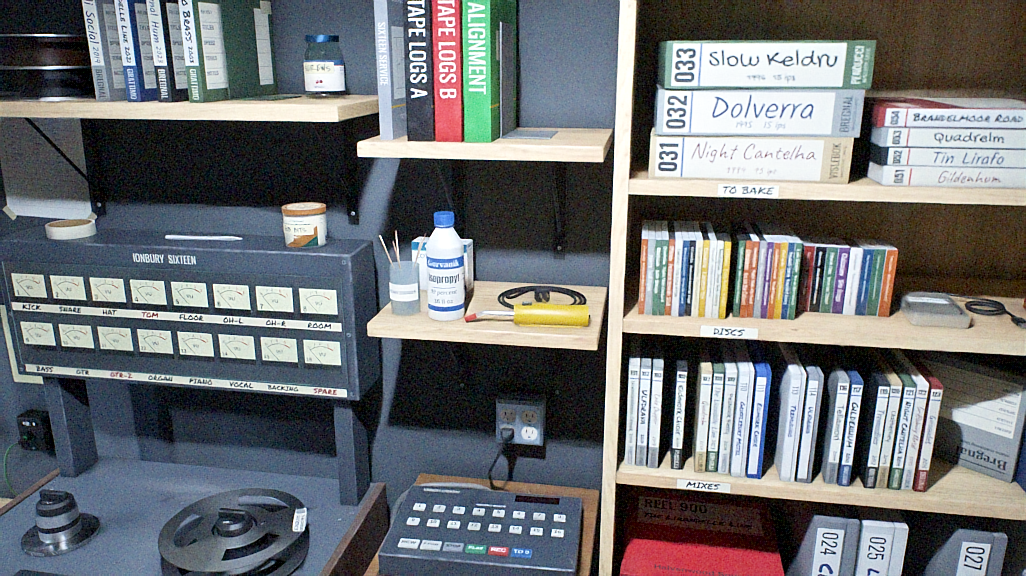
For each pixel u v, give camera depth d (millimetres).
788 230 1264
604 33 1467
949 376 1304
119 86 1395
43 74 1468
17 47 1429
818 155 1117
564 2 1464
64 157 1640
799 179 1132
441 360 1719
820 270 1236
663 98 1130
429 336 1375
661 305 1237
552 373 1675
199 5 1313
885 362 1279
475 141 1283
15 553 1501
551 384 1683
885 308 1230
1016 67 1340
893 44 1363
